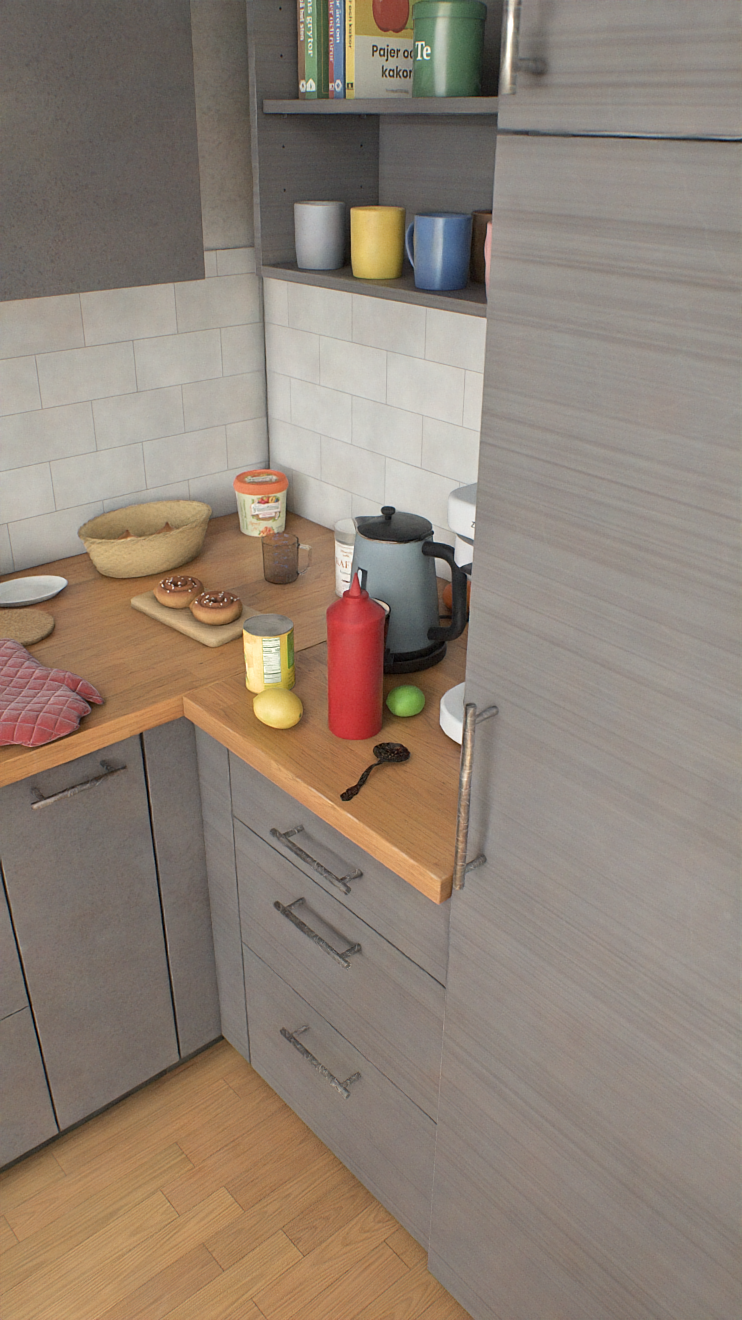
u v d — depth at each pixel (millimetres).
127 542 1873
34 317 1799
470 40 1306
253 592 1879
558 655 948
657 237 740
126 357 1945
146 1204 1760
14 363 1806
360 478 2036
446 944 1274
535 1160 1235
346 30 1441
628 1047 1040
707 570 796
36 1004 1629
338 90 1490
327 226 1562
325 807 1322
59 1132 1865
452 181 1609
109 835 1603
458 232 1375
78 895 1605
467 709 1003
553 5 743
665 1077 1011
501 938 1149
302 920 1556
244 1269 1659
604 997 1045
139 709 1508
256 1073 2013
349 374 1964
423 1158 1497
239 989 1831
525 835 1062
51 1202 1759
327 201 1613
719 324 724
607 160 751
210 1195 1777
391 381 1880
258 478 2114
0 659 1559
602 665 910
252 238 2038
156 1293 1621
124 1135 1883
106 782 1561
